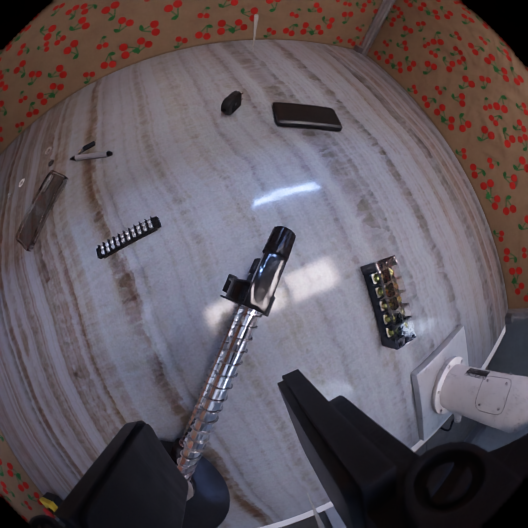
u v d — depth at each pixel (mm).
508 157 204
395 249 288
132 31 210
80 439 184
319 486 214
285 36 370
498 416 101
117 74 301
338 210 286
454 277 300
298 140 301
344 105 337
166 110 287
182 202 262
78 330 218
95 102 280
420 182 325
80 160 256
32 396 180
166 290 242
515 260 282
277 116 291
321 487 214
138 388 217
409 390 254
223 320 244
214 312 245
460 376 209
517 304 287
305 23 320
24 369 186
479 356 284
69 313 219
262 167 284
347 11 255
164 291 242
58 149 254
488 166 285
